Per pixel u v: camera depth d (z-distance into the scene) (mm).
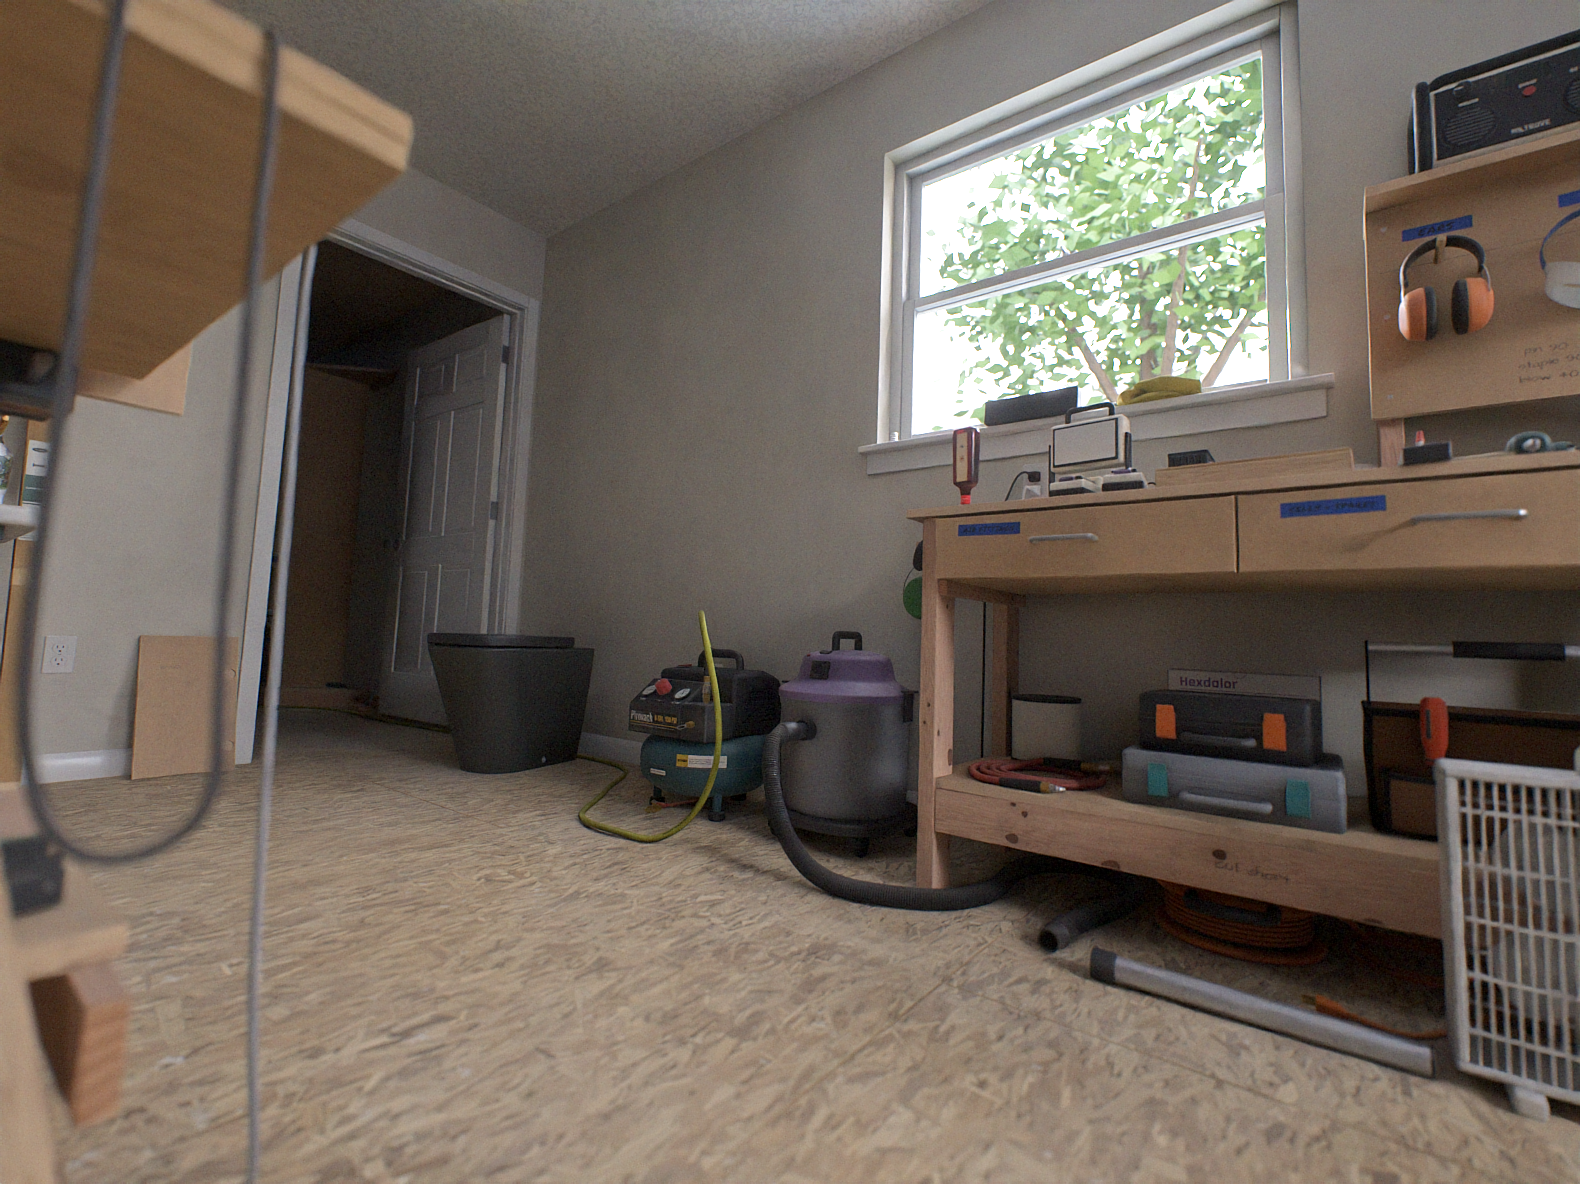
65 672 2182
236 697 2467
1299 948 1225
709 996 1024
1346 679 1500
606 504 3074
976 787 1431
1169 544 1244
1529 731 1077
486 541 3408
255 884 583
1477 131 1311
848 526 2301
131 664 2305
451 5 2244
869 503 2260
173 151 479
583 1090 805
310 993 992
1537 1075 830
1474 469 1012
